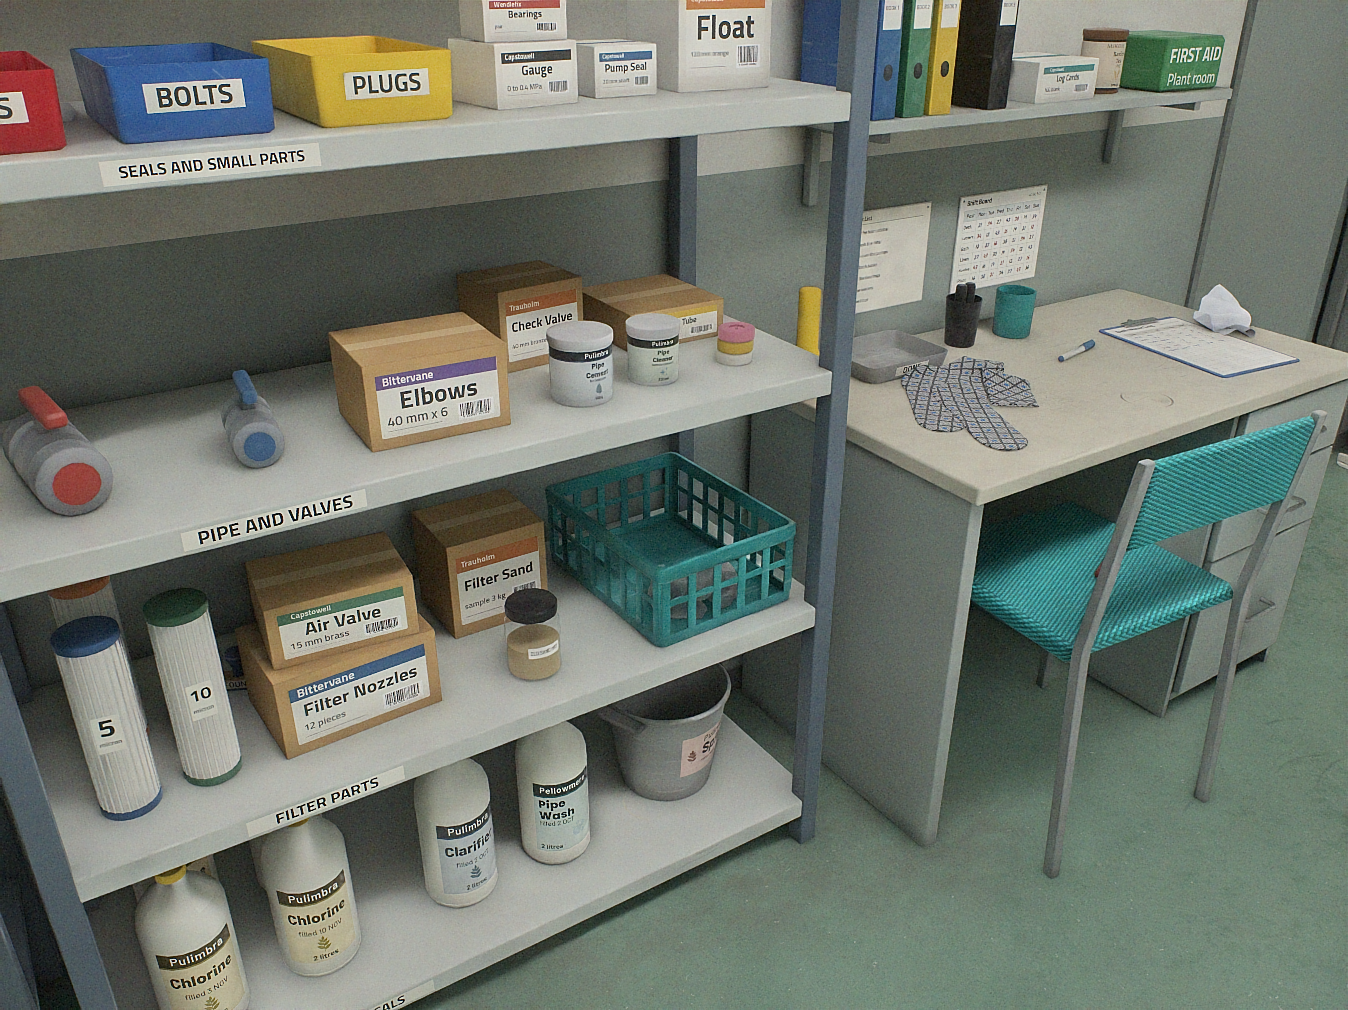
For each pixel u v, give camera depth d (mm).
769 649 2278
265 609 1383
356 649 1465
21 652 1566
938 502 1749
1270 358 2176
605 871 1816
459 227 1684
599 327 1479
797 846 2008
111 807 1337
